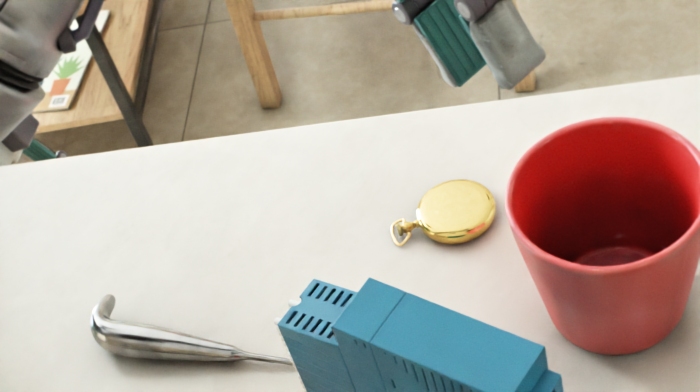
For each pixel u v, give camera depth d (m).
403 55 2.255
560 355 0.672
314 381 0.622
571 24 2.196
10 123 0.556
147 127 2.305
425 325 0.544
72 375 0.751
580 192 0.674
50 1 0.535
